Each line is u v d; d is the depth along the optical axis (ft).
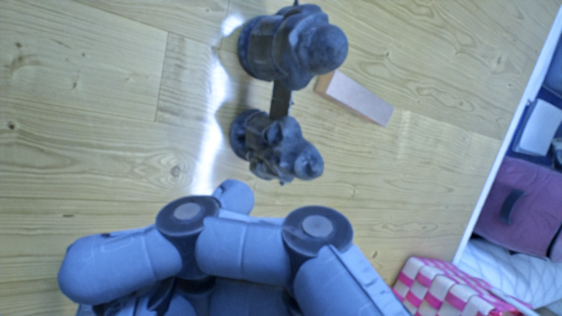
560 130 3.864
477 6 1.179
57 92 0.619
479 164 1.588
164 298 0.199
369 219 1.272
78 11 0.595
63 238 0.712
